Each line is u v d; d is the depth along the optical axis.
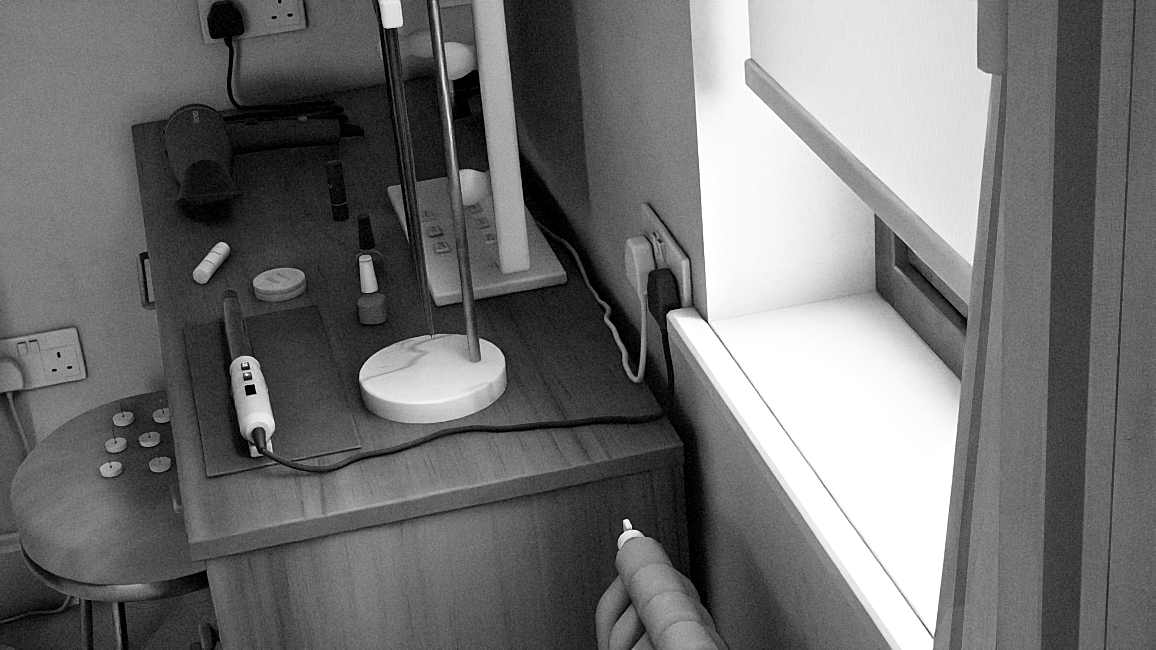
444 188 2.482
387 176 2.577
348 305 2.241
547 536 1.921
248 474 1.921
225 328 2.130
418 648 1.940
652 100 1.874
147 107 2.843
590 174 2.218
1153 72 0.508
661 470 1.920
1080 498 0.615
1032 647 0.706
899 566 1.442
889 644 1.366
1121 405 0.556
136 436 2.650
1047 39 0.602
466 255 1.986
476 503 1.877
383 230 2.421
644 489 1.925
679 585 1.739
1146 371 0.544
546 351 2.099
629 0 1.891
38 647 3.035
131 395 3.024
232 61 2.821
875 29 1.388
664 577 1.742
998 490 0.746
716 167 1.754
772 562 1.751
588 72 2.131
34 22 2.755
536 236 2.327
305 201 2.525
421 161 2.614
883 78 1.391
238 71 2.853
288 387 2.069
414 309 2.217
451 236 2.348
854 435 1.613
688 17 1.695
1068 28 0.552
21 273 2.902
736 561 1.880
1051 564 0.632
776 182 1.774
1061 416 0.605
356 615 1.907
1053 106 0.566
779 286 1.819
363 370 2.043
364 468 1.913
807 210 1.793
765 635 1.823
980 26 0.649
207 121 2.590
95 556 2.494
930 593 1.409
